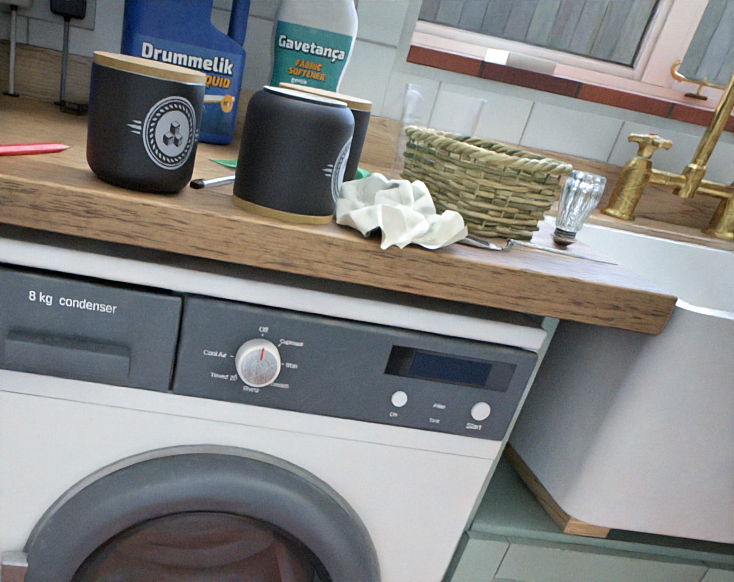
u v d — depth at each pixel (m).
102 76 0.645
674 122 1.205
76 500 0.847
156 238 0.687
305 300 0.754
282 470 0.849
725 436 0.833
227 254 0.698
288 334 0.771
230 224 0.683
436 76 1.152
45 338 0.752
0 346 0.763
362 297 0.764
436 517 0.915
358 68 1.134
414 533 0.927
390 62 1.132
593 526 0.965
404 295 0.801
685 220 1.273
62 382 0.792
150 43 0.970
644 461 0.846
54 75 1.110
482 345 0.791
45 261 0.720
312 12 0.991
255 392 0.806
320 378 0.800
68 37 1.094
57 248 0.717
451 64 1.140
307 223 0.709
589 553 0.966
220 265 0.769
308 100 0.658
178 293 0.775
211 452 0.858
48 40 1.095
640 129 1.201
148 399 0.808
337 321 0.769
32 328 0.754
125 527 0.852
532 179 0.801
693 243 1.189
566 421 0.922
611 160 1.225
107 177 0.687
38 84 1.115
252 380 0.776
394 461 0.867
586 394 0.887
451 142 0.813
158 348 0.773
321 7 0.989
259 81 1.137
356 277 0.716
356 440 0.850
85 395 0.802
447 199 0.836
